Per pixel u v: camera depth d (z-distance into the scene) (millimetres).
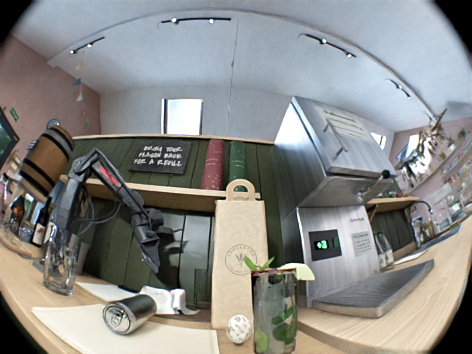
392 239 649
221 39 1902
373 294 193
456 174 1224
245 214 400
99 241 529
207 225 665
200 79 3198
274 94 3632
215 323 235
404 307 88
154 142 924
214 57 2394
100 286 311
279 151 761
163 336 144
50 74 1240
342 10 855
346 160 379
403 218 750
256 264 323
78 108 2527
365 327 107
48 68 1104
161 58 2297
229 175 696
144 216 465
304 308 332
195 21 1417
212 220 681
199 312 334
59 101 1815
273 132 4030
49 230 355
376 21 724
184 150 904
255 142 1010
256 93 3616
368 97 2659
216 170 685
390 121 3348
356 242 459
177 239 610
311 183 451
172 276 513
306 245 453
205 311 350
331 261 418
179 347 121
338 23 1105
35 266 130
